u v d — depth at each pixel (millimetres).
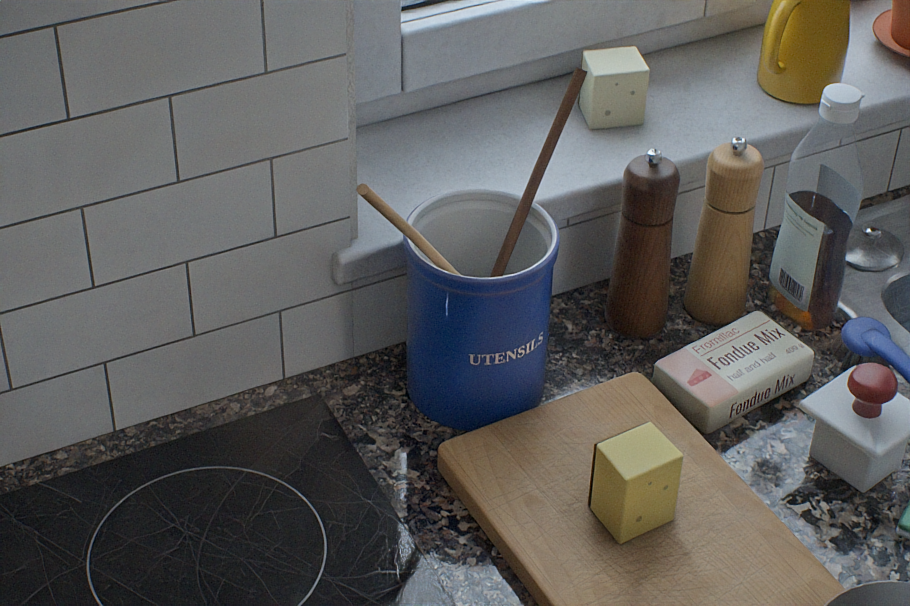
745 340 1391
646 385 1363
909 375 1359
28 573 1212
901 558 1247
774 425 1360
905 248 1551
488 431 1316
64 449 1323
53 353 1264
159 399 1341
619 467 1190
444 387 1323
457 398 1325
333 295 1364
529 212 1328
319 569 1220
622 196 1378
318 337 1384
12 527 1247
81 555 1227
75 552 1229
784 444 1343
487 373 1305
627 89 1464
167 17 1141
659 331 1448
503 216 1343
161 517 1258
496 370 1305
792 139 1498
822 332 1455
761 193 1540
